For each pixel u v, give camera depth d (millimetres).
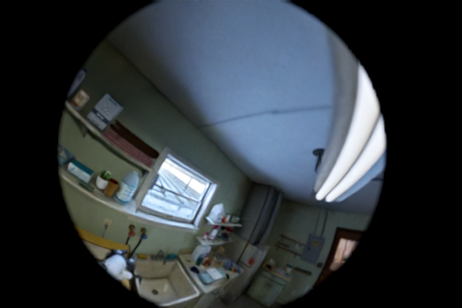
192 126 1033
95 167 437
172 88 674
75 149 311
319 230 1272
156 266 608
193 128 1043
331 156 187
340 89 77
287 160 812
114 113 459
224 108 655
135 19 186
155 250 717
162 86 691
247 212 1701
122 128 420
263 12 141
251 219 1575
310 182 915
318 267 789
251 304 673
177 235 921
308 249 1130
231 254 1323
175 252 879
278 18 141
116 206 408
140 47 375
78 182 254
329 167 226
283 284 776
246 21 190
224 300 727
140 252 600
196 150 1086
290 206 2000
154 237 736
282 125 541
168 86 668
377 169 88
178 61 441
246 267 1054
